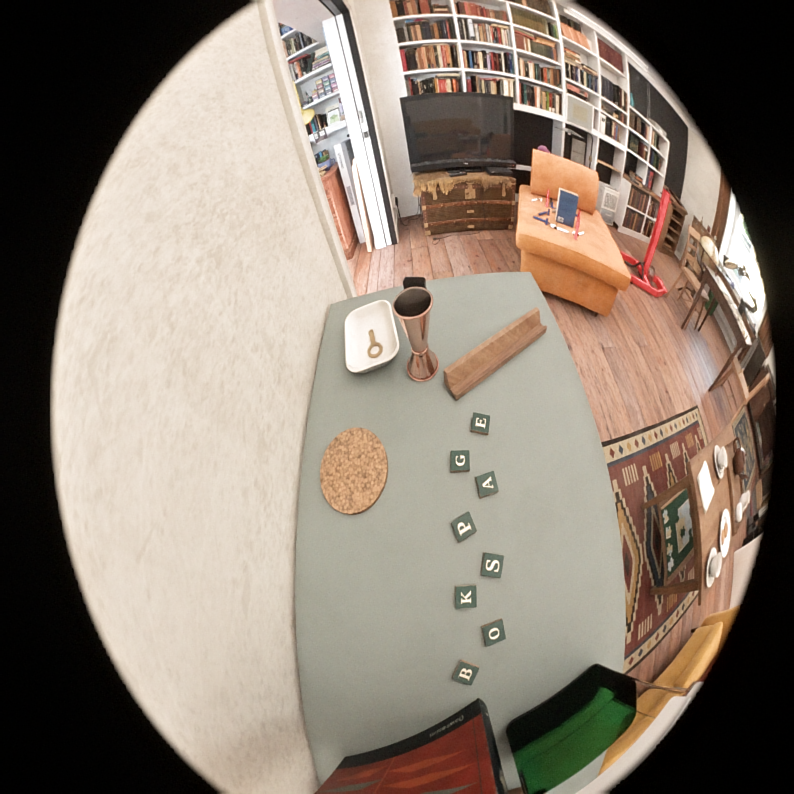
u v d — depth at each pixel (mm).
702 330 1040
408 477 273
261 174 203
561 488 233
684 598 372
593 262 990
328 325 414
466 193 1667
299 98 1053
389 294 421
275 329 275
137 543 56
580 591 177
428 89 1214
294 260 320
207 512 139
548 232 1094
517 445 266
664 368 1029
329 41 493
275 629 182
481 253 1772
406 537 244
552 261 1192
